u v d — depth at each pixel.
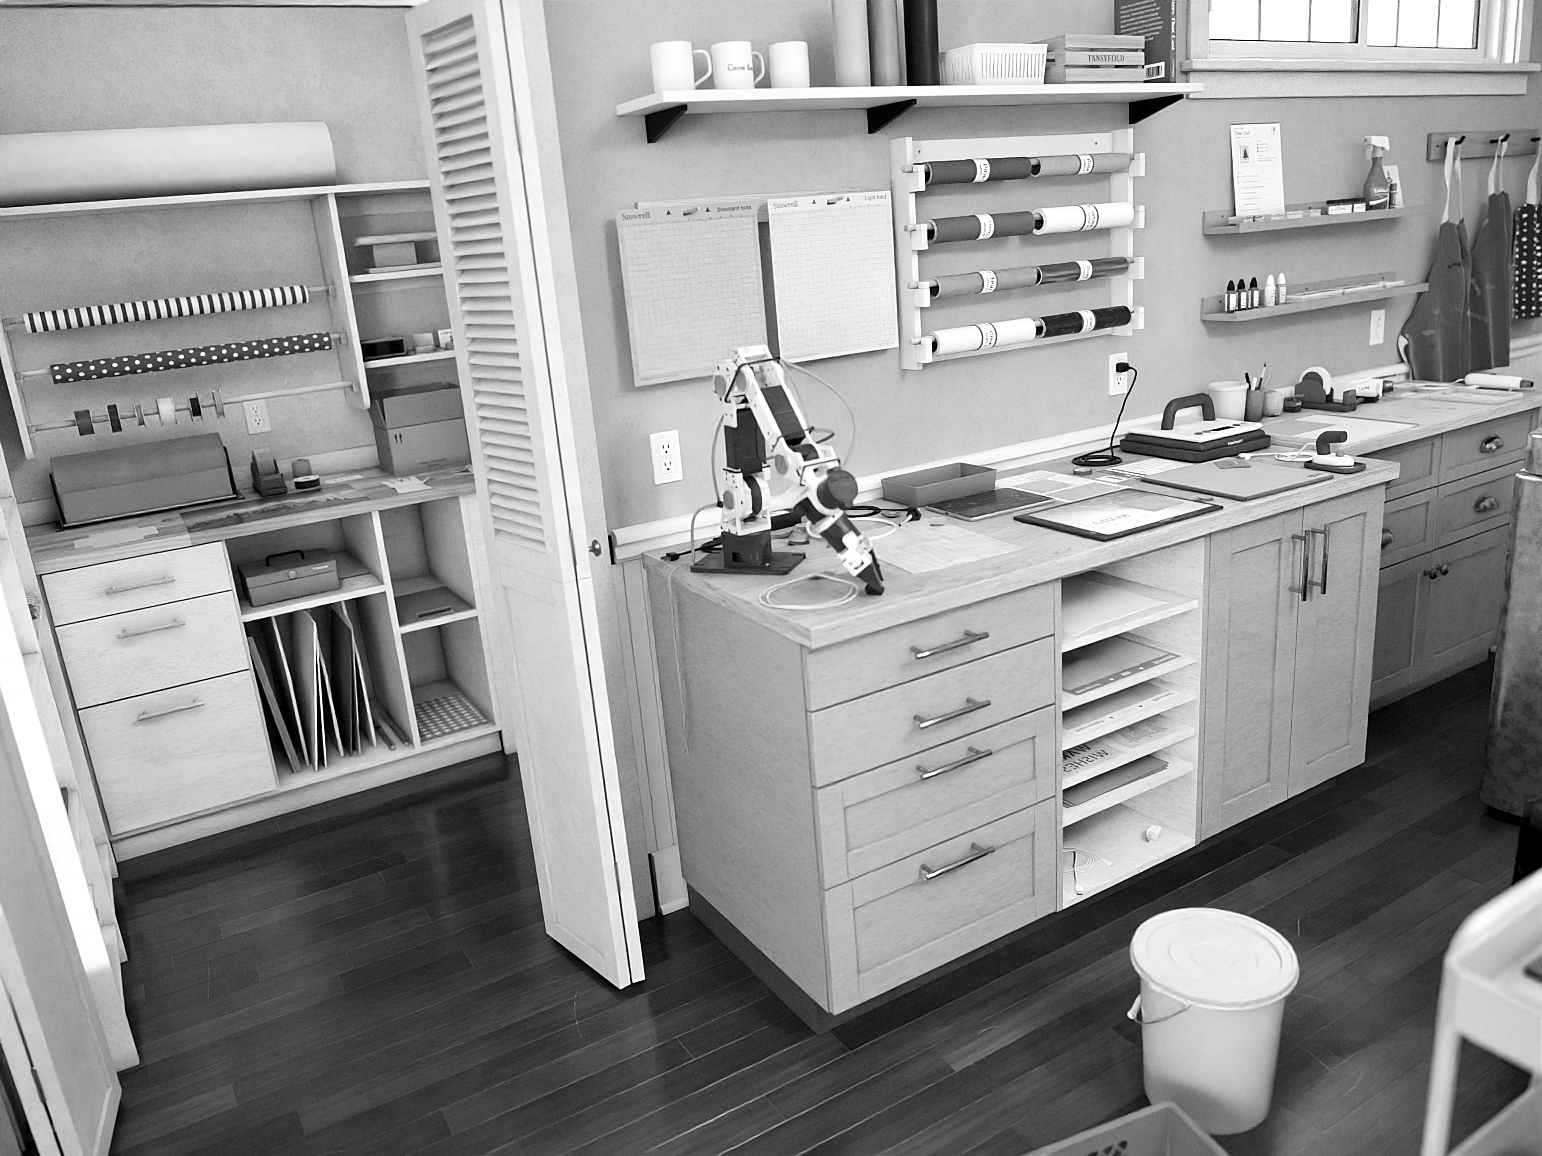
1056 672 2.365
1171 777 2.652
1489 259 3.950
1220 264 3.364
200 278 3.528
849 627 2.029
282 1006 2.568
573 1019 2.451
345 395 3.804
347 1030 2.471
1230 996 1.905
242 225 3.557
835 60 2.472
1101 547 2.314
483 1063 2.338
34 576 2.930
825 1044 2.313
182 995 2.634
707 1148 2.073
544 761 2.527
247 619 3.263
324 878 3.094
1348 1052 2.164
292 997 2.597
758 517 2.382
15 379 3.151
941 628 2.180
